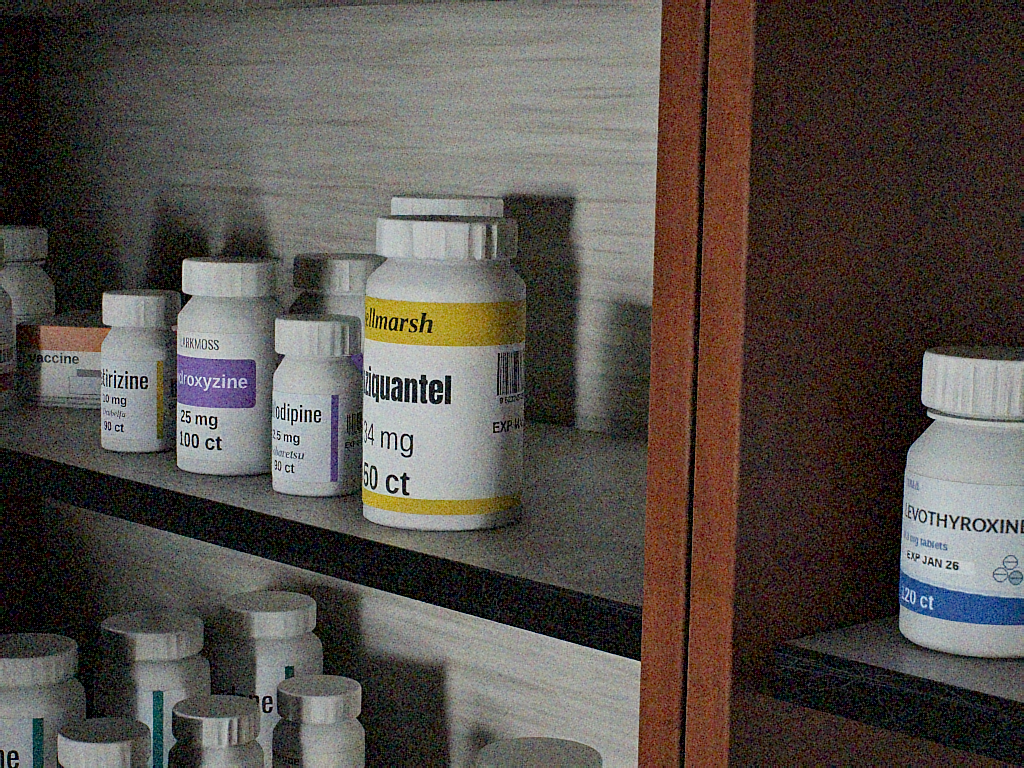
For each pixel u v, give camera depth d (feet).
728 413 2.099
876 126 2.191
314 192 4.126
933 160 2.266
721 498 2.114
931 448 2.128
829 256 2.160
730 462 2.102
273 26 4.183
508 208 3.728
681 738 2.184
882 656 2.116
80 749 3.383
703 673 2.149
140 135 4.551
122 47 4.577
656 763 2.206
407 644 4.018
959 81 2.283
